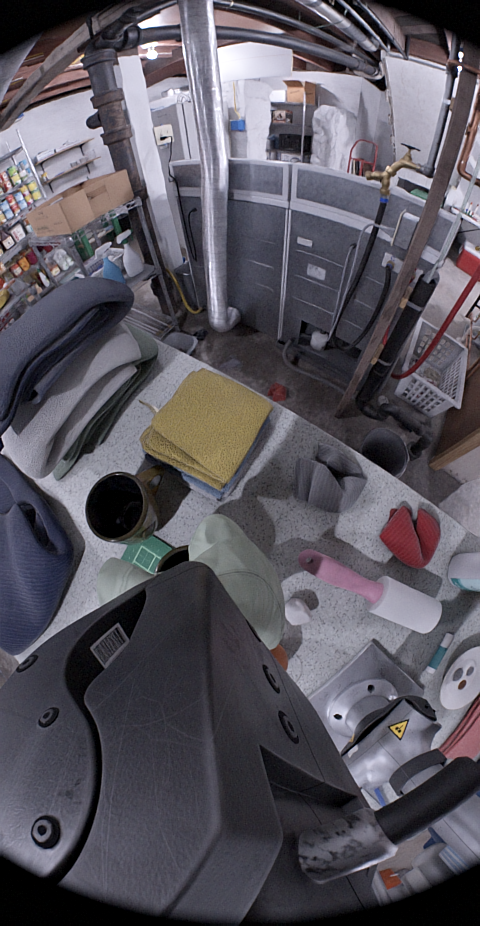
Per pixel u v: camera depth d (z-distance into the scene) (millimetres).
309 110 1403
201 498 371
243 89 670
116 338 336
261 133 1164
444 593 299
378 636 289
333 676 270
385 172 393
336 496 335
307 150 1965
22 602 284
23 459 282
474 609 281
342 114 1130
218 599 53
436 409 1285
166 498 372
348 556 334
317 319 1250
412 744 119
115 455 399
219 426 343
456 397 1156
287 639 298
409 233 457
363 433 1369
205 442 335
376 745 141
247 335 1641
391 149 1814
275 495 368
